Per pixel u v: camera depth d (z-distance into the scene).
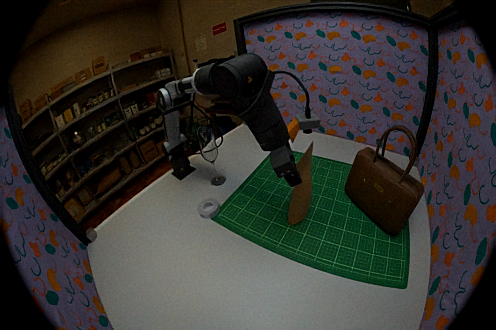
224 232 0.417
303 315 0.208
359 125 0.663
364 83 0.545
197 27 1.551
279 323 0.202
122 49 1.550
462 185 0.138
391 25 0.307
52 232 0.165
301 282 0.275
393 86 0.457
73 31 0.664
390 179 0.280
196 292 0.273
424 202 0.328
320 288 0.252
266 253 0.352
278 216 0.439
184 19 1.553
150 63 2.059
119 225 0.439
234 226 0.429
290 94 0.816
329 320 0.183
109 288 0.230
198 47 1.737
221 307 0.243
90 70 1.244
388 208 0.288
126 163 1.933
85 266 0.240
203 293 0.271
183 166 0.634
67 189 1.091
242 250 0.366
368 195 0.347
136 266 0.314
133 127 2.019
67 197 1.116
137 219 0.467
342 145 0.703
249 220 0.441
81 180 1.279
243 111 0.232
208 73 0.225
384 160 0.316
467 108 0.114
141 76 2.031
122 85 1.696
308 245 0.348
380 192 0.308
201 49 1.733
